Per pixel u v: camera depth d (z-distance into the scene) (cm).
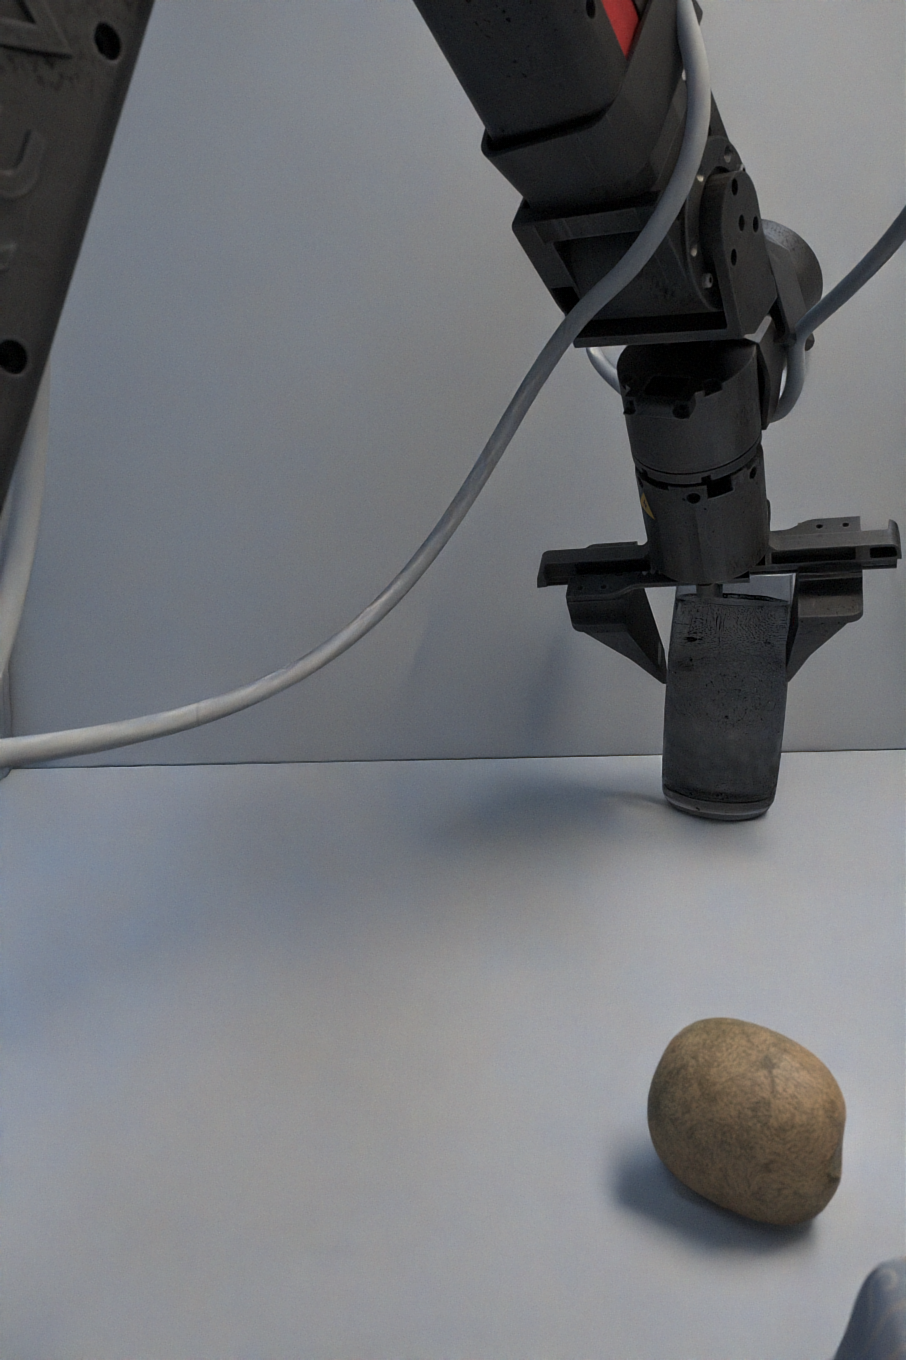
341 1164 28.6
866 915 46.4
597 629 53.0
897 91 67.1
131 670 65.1
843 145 67.1
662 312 40.2
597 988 39.0
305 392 63.9
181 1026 35.5
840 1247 26.0
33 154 17.8
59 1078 32.2
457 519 40.7
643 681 71.6
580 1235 26.2
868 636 74.0
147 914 44.3
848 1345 15.6
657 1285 24.6
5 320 17.9
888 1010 38.0
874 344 70.0
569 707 70.9
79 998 37.1
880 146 67.6
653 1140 27.3
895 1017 37.5
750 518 47.2
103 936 42.1
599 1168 28.8
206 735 66.8
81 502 62.7
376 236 63.0
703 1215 27.0
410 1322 23.3
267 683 35.6
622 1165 28.9
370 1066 33.4
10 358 18.4
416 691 68.7
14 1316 23.2
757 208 39.2
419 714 69.1
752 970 40.8
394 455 65.6
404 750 69.4
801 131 66.5
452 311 64.6
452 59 33.0
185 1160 28.6
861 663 74.3
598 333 43.2
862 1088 33.0
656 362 43.9
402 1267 25.0
